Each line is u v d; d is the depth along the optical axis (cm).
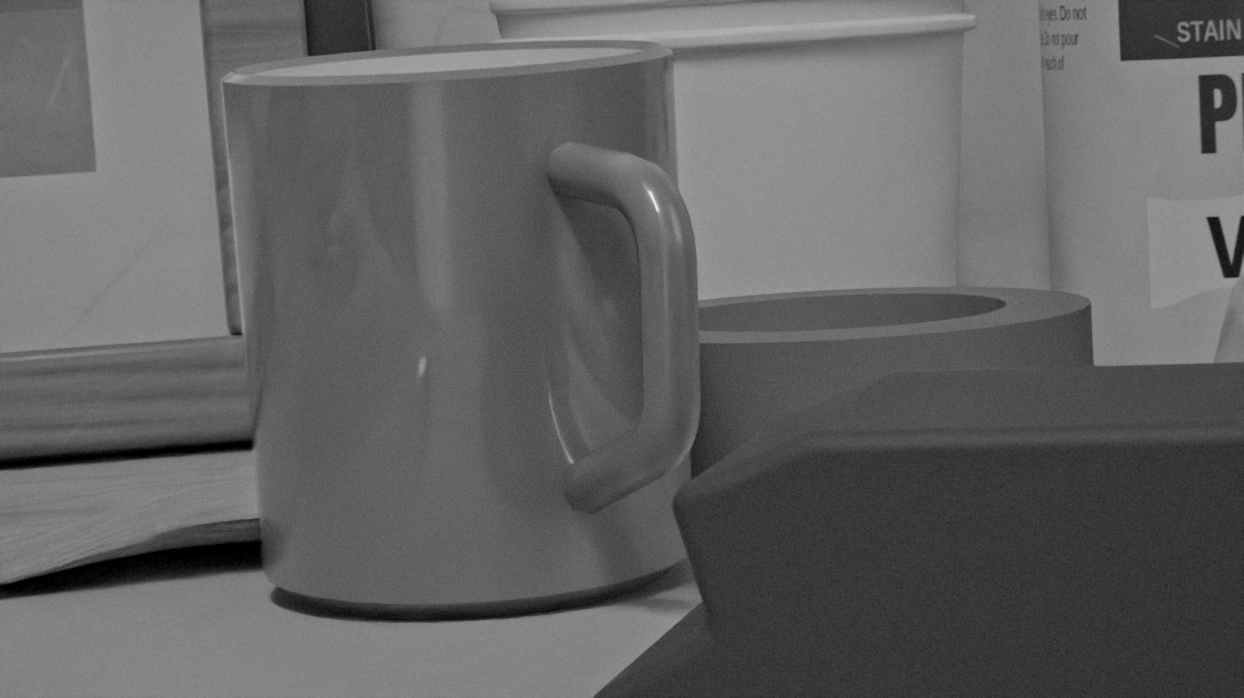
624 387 59.0
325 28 86.7
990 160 96.4
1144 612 43.5
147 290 83.7
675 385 55.6
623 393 59.0
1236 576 43.2
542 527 58.4
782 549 44.6
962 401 46.8
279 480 59.9
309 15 86.7
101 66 84.3
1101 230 84.6
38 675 56.1
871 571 44.4
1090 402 45.9
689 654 45.1
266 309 59.4
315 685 53.9
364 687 53.5
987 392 47.6
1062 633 43.8
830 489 44.4
